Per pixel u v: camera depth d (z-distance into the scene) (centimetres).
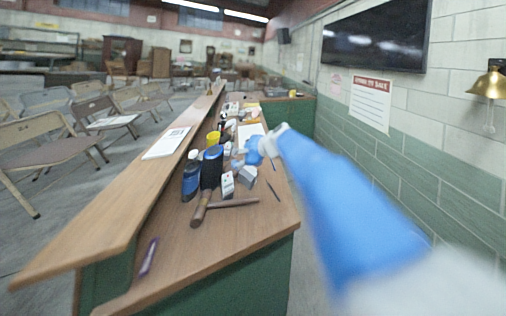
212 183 54.2
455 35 80.3
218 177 56.4
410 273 7.1
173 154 51.0
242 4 775.7
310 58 244.0
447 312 5.5
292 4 371.9
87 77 361.6
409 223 92.8
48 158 102.7
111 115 172.5
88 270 27.8
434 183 83.1
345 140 152.4
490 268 63.3
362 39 134.0
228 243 39.9
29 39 457.8
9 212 98.1
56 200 108.0
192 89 455.2
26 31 471.9
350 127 147.4
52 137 176.3
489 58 68.2
